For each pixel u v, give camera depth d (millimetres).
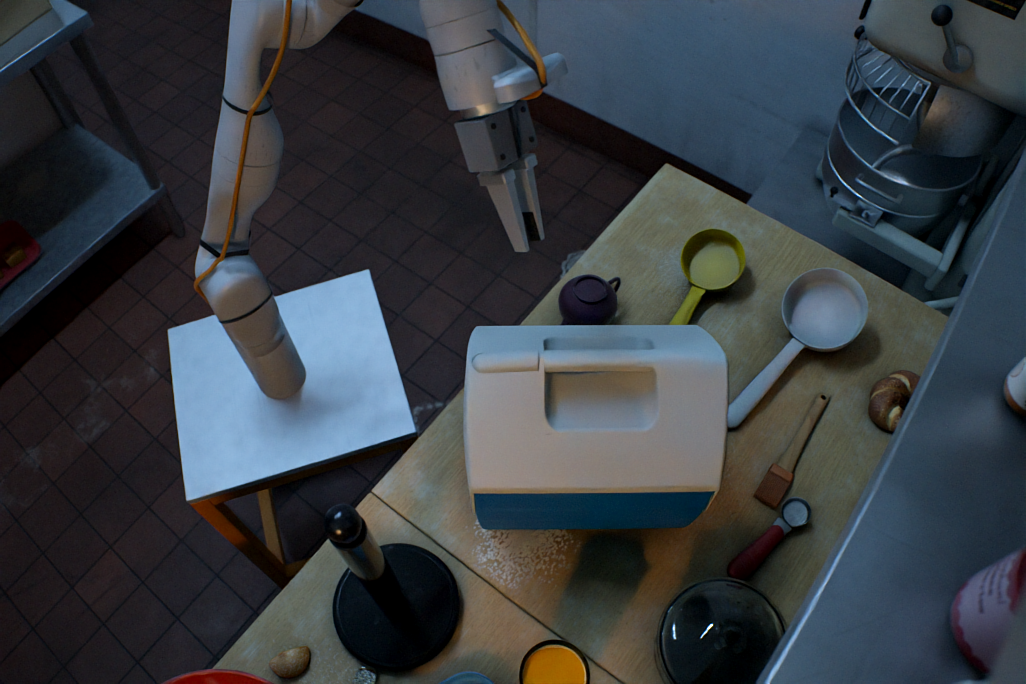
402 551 974
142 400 2181
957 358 589
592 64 2338
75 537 1965
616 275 1218
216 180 967
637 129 2424
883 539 515
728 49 1969
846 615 490
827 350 1100
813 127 1970
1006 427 555
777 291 1192
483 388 792
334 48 3008
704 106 2172
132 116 2864
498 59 650
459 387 2162
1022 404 545
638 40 2148
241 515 1987
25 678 1767
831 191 1457
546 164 2601
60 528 1979
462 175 2588
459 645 934
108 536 1964
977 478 534
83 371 2244
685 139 2319
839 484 1020
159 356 2259
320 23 836
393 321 2287
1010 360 586
